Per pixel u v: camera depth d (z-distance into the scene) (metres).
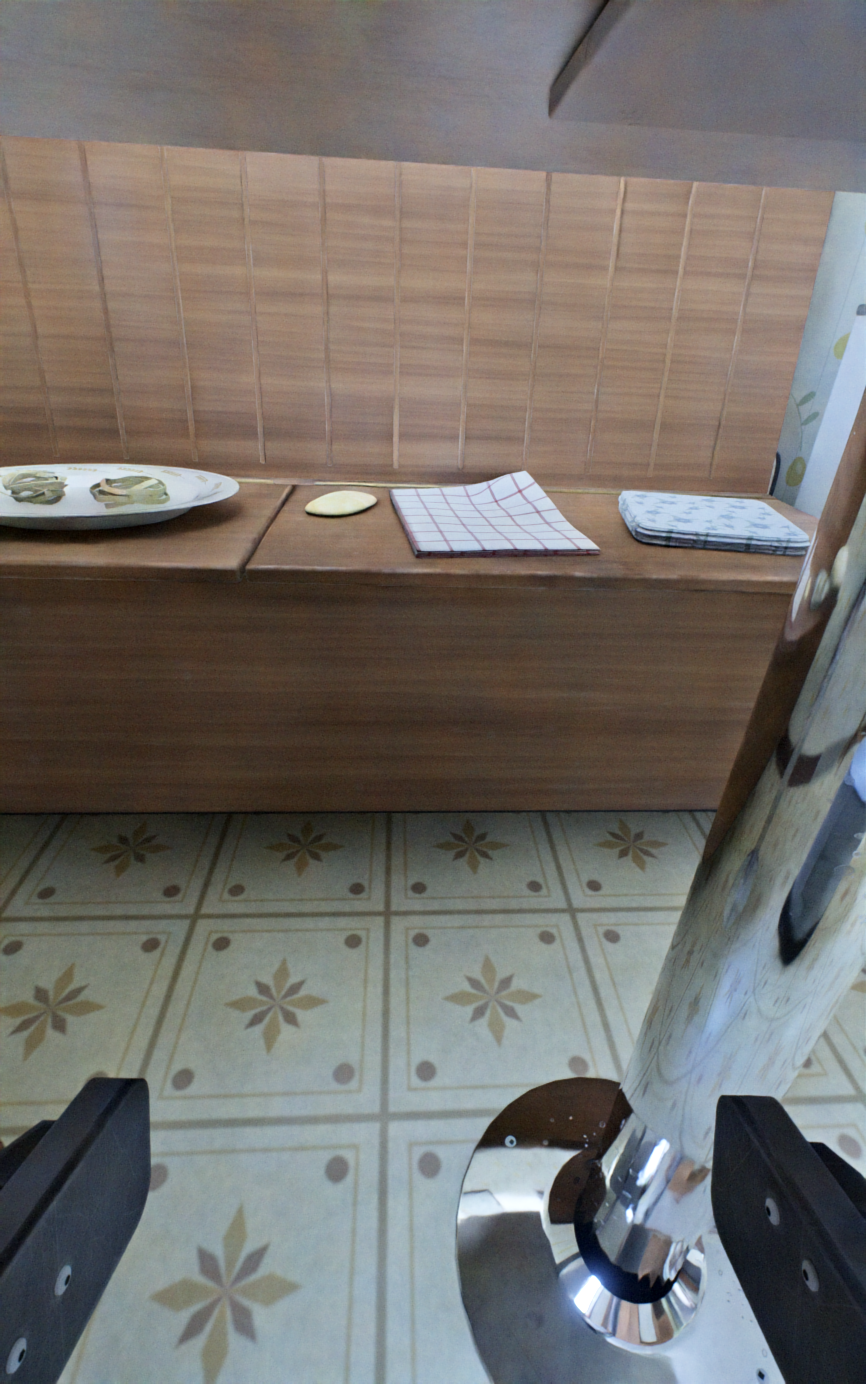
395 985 0.680
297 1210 0.505
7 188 0.801
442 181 0.828
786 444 1.077
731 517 0.775
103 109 0.357
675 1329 0.440
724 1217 0.088
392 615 0.679
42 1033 0.619
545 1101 0.577
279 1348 0.437
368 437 0.942
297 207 0.829
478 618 0.686
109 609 0.657
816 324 0.986
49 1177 0.072
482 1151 0.540
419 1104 0.577
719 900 0.275
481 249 0.860
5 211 0.812
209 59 0.280
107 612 0.659
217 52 0.272
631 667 0.729
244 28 0.248
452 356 0.908
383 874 0.817
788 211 0.864
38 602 0.649
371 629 0.686
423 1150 0.545
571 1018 0.656
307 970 0.692
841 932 0.245
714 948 0.283
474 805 0.823
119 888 0.779
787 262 0.888
